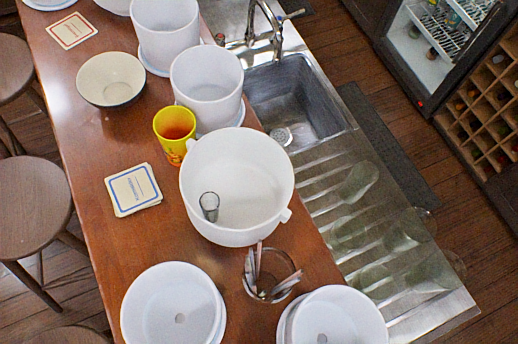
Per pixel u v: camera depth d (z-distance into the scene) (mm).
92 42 964
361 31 2565
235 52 1242
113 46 963
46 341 975
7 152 1517
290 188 666
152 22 942
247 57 1237
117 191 792
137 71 887
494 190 1952
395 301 941
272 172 787
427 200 2061
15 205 1122
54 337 980
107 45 963
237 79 838
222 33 1157
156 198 791
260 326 708
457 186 2115
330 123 1250
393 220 1032
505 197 1915
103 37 973
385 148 2182
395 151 2176
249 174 805
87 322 1692
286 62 1260
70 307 1713
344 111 1174
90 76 871
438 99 2063
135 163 830
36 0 979
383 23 2244
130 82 902
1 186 1143
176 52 872
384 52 2328
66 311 1705
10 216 1107
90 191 796
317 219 1018
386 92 2360
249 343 695
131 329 602
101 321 1698
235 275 744
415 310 934
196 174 771
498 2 1518
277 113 1393
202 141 698
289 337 607
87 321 1694
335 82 2365
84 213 775
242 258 759
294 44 1275
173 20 960
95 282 1766
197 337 682
